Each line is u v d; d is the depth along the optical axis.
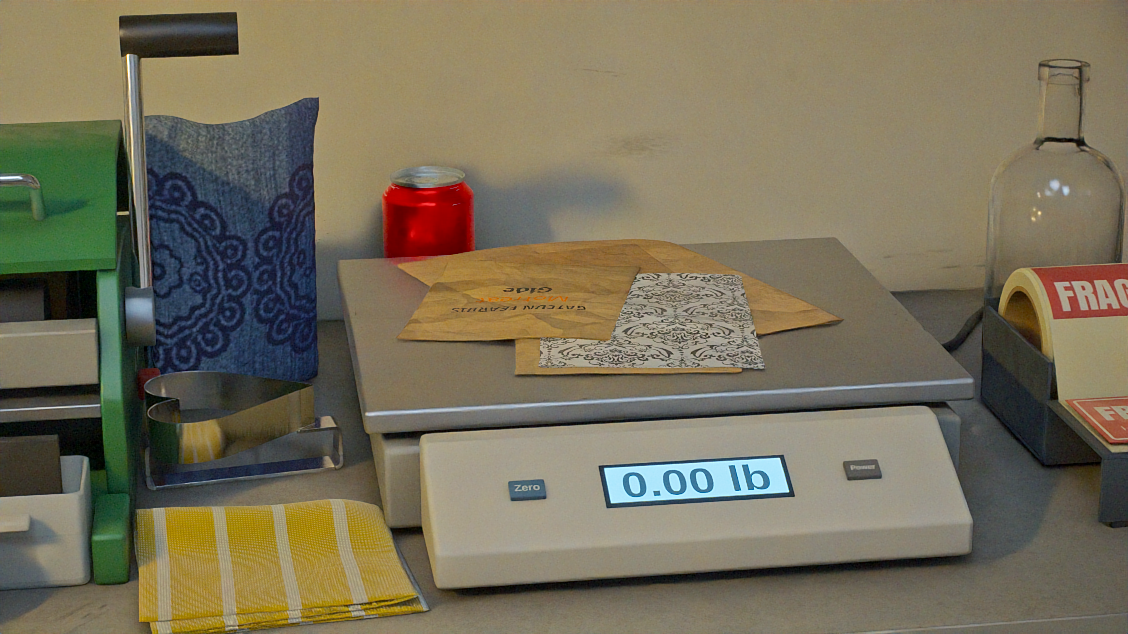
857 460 1.302
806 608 1.239
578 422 1.352
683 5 1.713
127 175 1.377
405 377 1.370
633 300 1.498
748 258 1.609
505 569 1.246
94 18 1.655
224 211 1.525
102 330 1.321
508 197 1.737
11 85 1.660
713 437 1.313
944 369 1.376
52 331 1.307
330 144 1.706
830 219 1.779
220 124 1.525
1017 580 1.272
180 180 1.504
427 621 1.228
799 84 1.743
